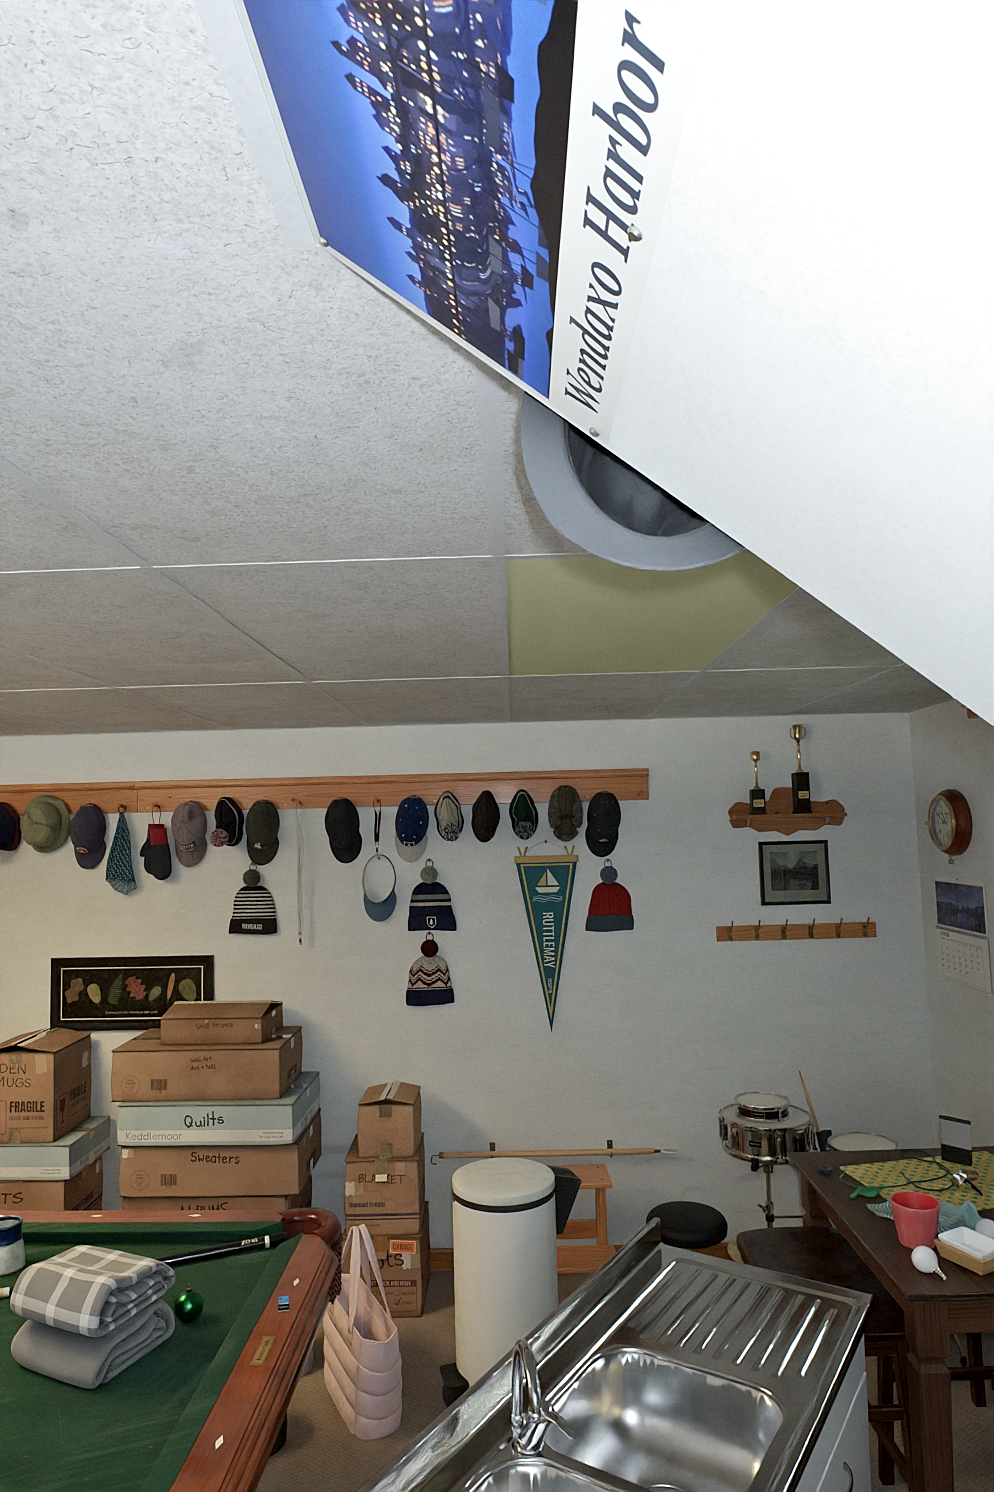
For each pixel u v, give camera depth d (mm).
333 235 668
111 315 793
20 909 3921
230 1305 2047
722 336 472
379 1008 3852
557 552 1523
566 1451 1547
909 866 3865
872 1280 2197
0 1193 3421
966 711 3426
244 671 2554
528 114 416
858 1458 1758
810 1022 3812
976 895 3377
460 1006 3846
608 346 549
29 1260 2279
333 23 451
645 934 3860
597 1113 3793
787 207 368
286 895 3905
